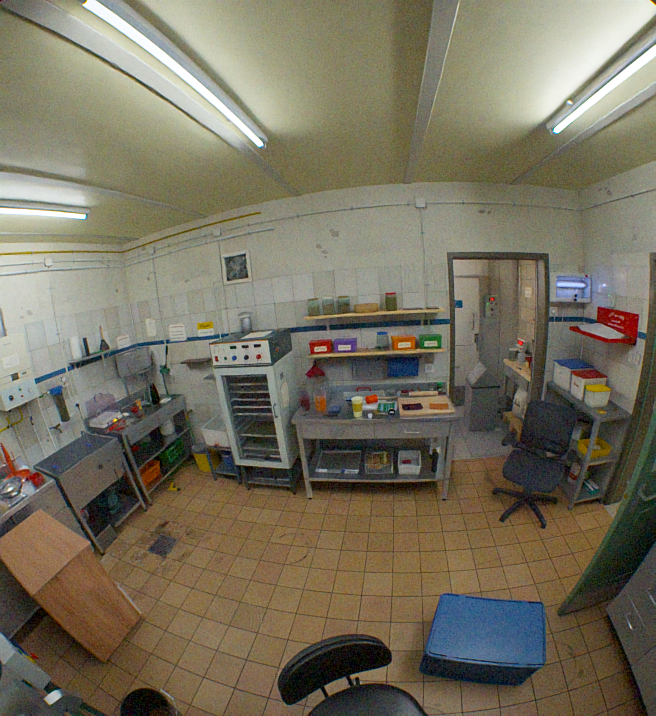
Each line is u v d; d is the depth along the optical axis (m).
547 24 0.360
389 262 2.476
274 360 2.359
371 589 1.626
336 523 2.300
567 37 0.377
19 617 0.860
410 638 1.227
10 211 0.996
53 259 2.002
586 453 1.730
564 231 2.043
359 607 1.497
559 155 1.294
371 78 0.844
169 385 3.302
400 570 1.747
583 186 1.745
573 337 2.291
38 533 1.084
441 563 1.738
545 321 2.316
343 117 1.167
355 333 2.713
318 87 0.899
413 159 1.703
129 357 2.798
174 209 2.183
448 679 0.922
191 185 1.777
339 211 2.425
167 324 3.072
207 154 1.370
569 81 0.599
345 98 0.995
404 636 1.247
